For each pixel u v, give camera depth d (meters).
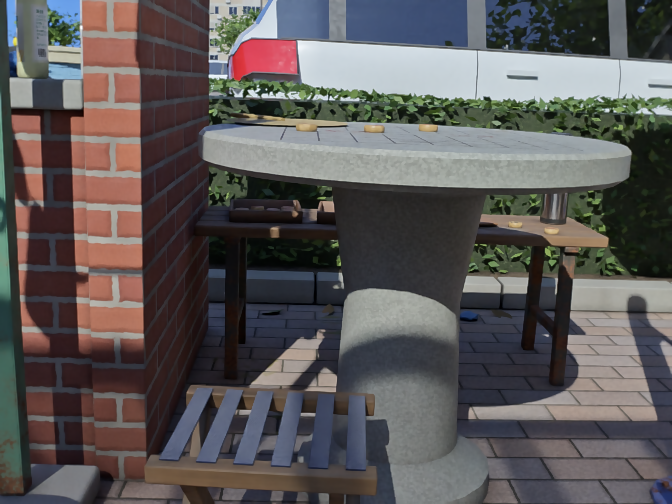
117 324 1.488
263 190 2.991
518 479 1.631
